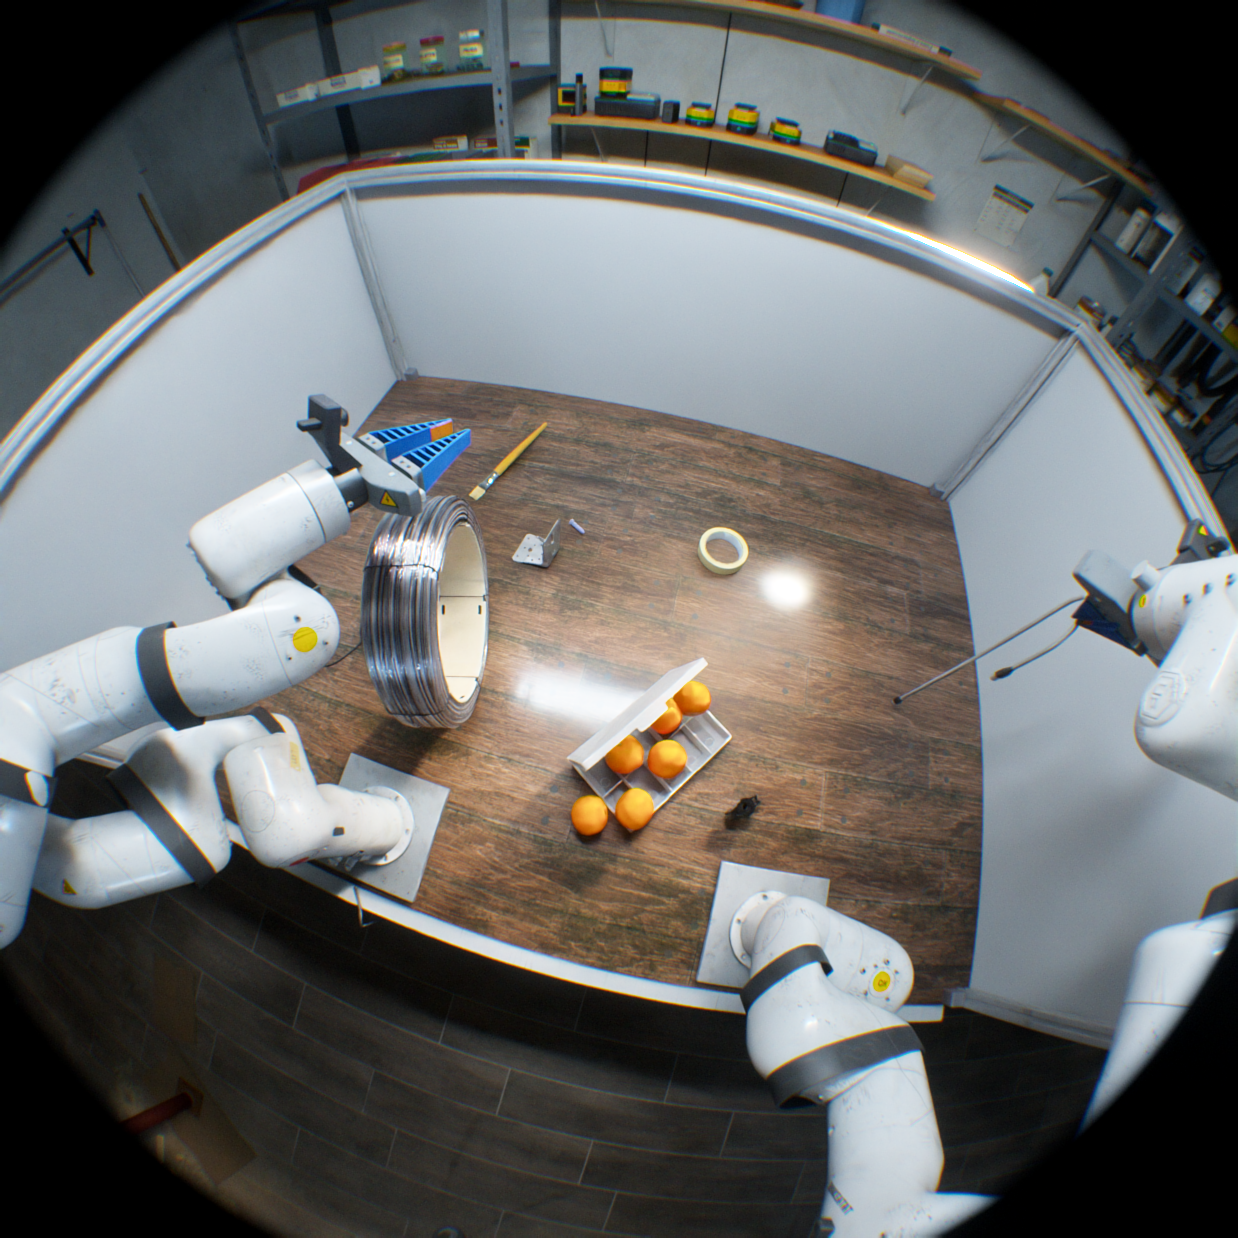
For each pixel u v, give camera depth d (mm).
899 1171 145
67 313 1122
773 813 697
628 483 997
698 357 948
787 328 826
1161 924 279
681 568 902
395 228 788
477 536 716
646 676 799
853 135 873
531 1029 1075
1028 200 801
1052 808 531
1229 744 125
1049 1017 355
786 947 341
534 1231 740
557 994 1129
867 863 657
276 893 1193
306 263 709
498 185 688
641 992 573
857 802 704
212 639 273
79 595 467
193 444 619
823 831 683
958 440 902
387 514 539
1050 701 598
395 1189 774
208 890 1162
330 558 888
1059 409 644
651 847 672
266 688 308
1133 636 269
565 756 733
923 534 977
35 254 853
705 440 1072
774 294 771
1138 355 898
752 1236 721
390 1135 869
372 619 487
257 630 296
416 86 722
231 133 1039
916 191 814
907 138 820
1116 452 504
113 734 252
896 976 327
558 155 1114
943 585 913
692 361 961
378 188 705
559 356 1033
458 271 871
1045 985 406
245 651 289
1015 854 575
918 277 641
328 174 1002
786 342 854
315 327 807
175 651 260
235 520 309
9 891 147
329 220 710
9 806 151
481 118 1051
